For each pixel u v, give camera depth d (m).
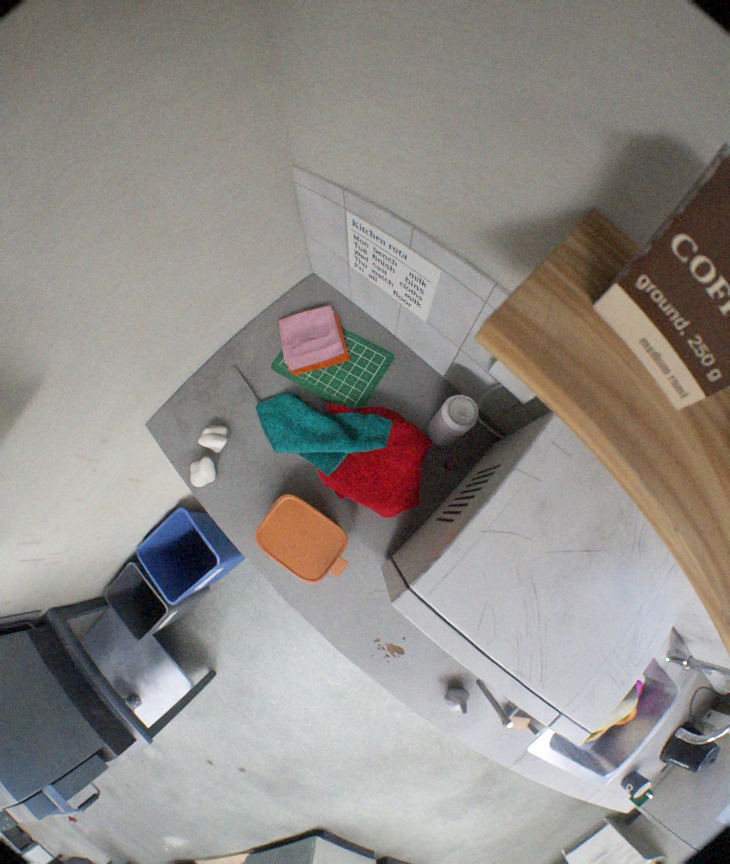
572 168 0.195
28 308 0.294
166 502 1.070
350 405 0.699
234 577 1.450
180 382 0.720
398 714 1.248
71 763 0.333
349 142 0.359
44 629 0.689
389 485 0.622
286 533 0.580
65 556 0.717
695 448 0.151
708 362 0.117
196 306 0.593
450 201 0.342
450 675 0.549
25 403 0.379
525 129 0.195
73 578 0.817
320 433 0.657
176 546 1.316
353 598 0.601
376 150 0.345
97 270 0.361
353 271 0.646
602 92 0.110
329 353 0.716
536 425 0.443
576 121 0.152
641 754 0.394
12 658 0.462
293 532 0.581
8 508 0.438
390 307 0.654
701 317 0.107
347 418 0.660
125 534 0.962
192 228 0.447
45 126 0.136
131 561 1.136
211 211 0.448
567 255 0.190
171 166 0.327
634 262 0.128
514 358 0.176
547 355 0.169
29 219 0.212
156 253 0.429
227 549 1.177
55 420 0.462
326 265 0.711
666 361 0.147
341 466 0.634
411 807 1.036
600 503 0.375
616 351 0.169
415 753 1.169
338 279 0.725
